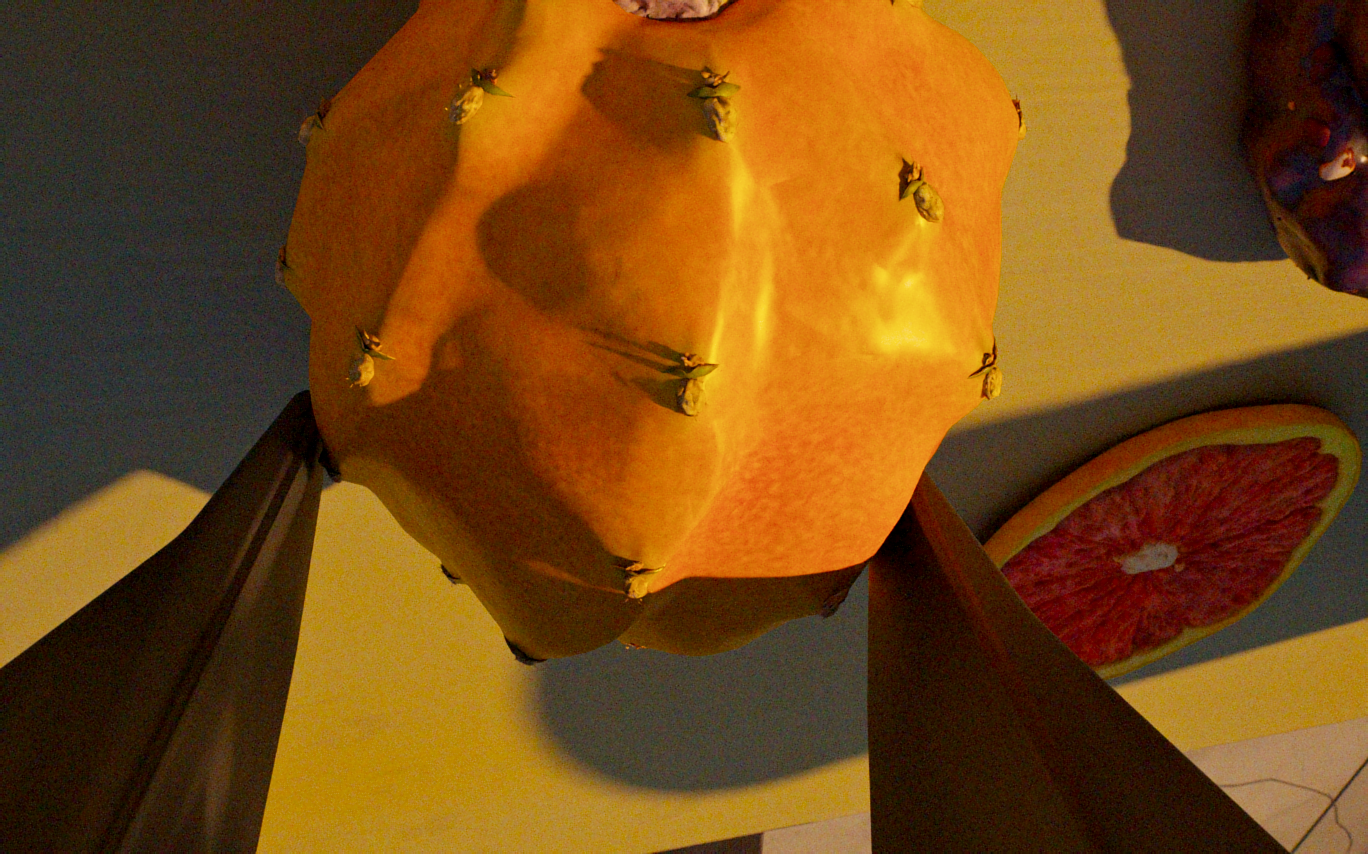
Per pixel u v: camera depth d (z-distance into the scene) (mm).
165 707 92
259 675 118
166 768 90
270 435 126
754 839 719
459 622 222
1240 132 187
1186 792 103
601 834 282
